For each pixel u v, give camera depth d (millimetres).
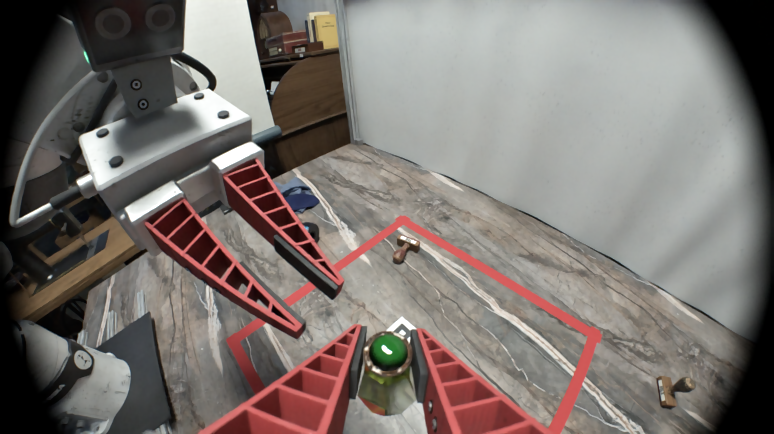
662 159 334
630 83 322
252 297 76
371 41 744
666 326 352
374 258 588
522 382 347
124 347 359
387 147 990
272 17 1497
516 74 496
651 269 432
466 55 560
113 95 79
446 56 596
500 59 501
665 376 270
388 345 68
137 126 80
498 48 487
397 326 455
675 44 228
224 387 353
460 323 450
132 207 67
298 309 489
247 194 100
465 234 630
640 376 297
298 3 1626
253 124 1010
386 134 952
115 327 409
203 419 302
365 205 744
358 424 321
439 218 683
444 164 827
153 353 361
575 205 548
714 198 273
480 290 502
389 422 322
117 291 503
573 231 582
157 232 69
